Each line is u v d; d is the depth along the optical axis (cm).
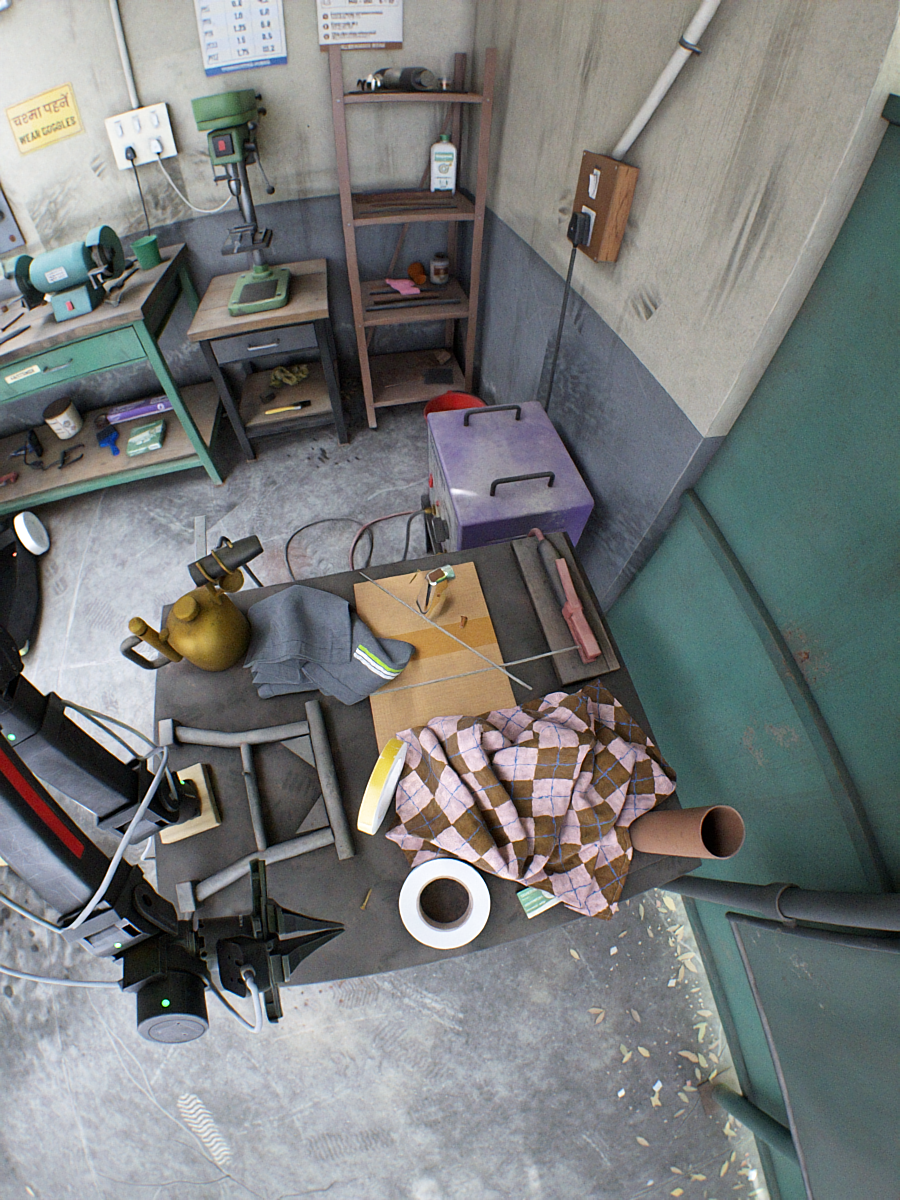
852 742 49.8
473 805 48.3
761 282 48.3
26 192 98.9
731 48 35.5
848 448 46.6
